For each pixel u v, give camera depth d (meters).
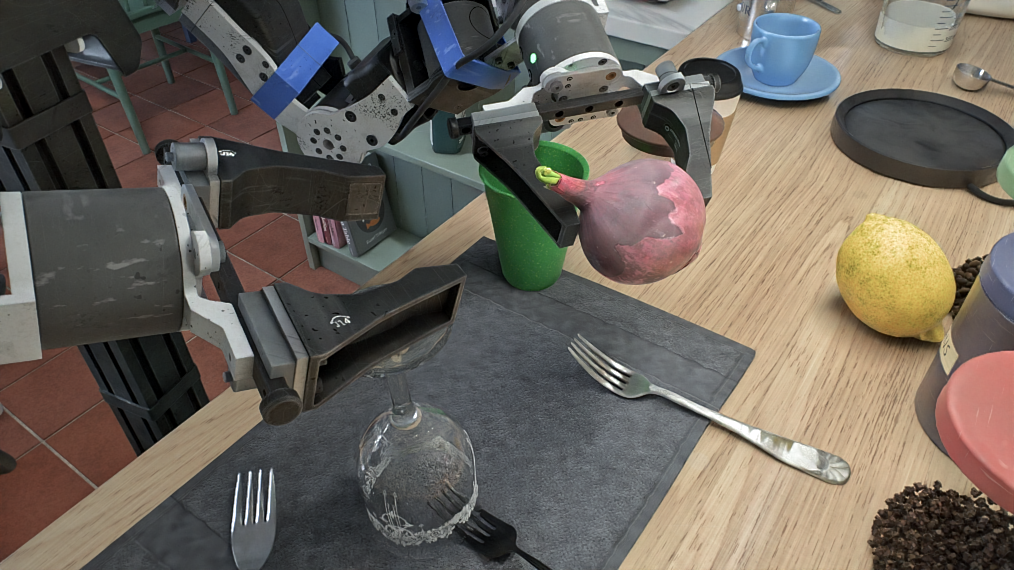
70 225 0.244
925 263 0.524
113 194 0.261
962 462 0.335
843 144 0.776
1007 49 0.984
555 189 0.393
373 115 0.575
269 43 0.575
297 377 0.244
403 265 0.641
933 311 0.526
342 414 0.509
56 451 1.609
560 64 0.446
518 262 0.582
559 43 0.450
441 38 0.518
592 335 0.567
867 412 0.512
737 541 0.438
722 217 0.692
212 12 0.564
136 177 2.465
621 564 0.427
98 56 0.549
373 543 0.434
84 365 1.802
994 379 0.361
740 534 0.441
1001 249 0.439
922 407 0.500
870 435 0.497
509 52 0.516
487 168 0.448
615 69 0.448
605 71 0.447
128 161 2.545
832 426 0.503
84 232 0.245
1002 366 0.368
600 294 0.603
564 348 0.556
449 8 0.530
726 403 0.519
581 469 0.473
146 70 3.118
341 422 0.504
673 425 0.499
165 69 2.972
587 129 0.825
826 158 0.773
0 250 2.162
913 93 0.843
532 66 0.466
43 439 1.632
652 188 0.386
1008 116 0.840
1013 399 0.351
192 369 0.706
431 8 0.527
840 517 0.449
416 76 0.556
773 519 0.449
